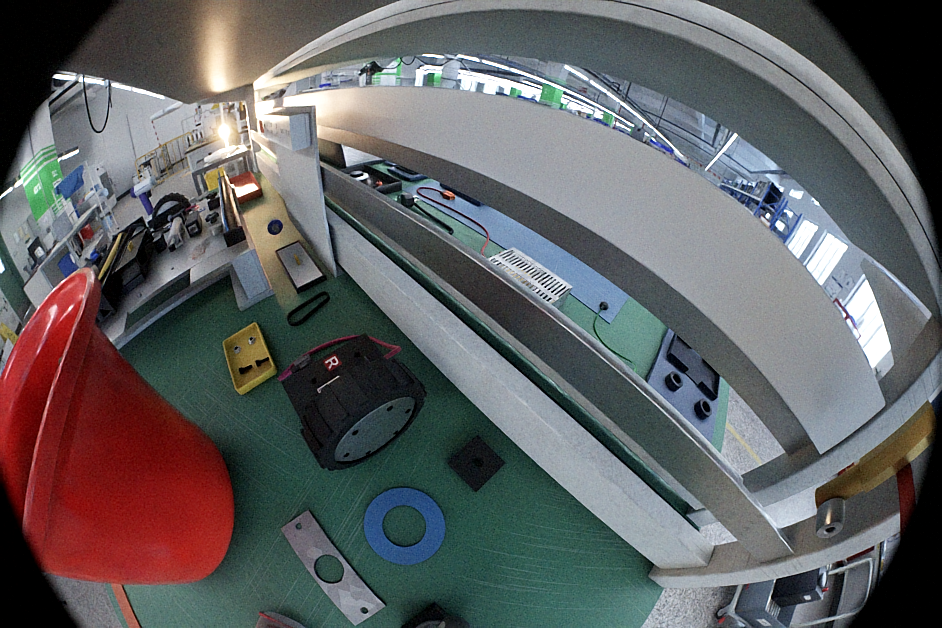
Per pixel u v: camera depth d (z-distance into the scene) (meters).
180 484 0.122
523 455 0.315
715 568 0.126
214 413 0.271
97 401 0.058
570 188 0.204
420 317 0.321
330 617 0.159
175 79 0.118
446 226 0.588
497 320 0.212
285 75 0.581
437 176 0.344
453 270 0.221
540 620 0.182
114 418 0.071
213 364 0.315
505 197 0.287
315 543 0.209
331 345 0.378
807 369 0.096
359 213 0.297
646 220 0.170
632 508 0.198
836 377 0.070
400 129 0.306
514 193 0.276
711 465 0.115
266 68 0.338
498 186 0.285
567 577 0.218
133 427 0.089
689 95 0.168
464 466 0.287
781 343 0.114
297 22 0.122
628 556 0.230
